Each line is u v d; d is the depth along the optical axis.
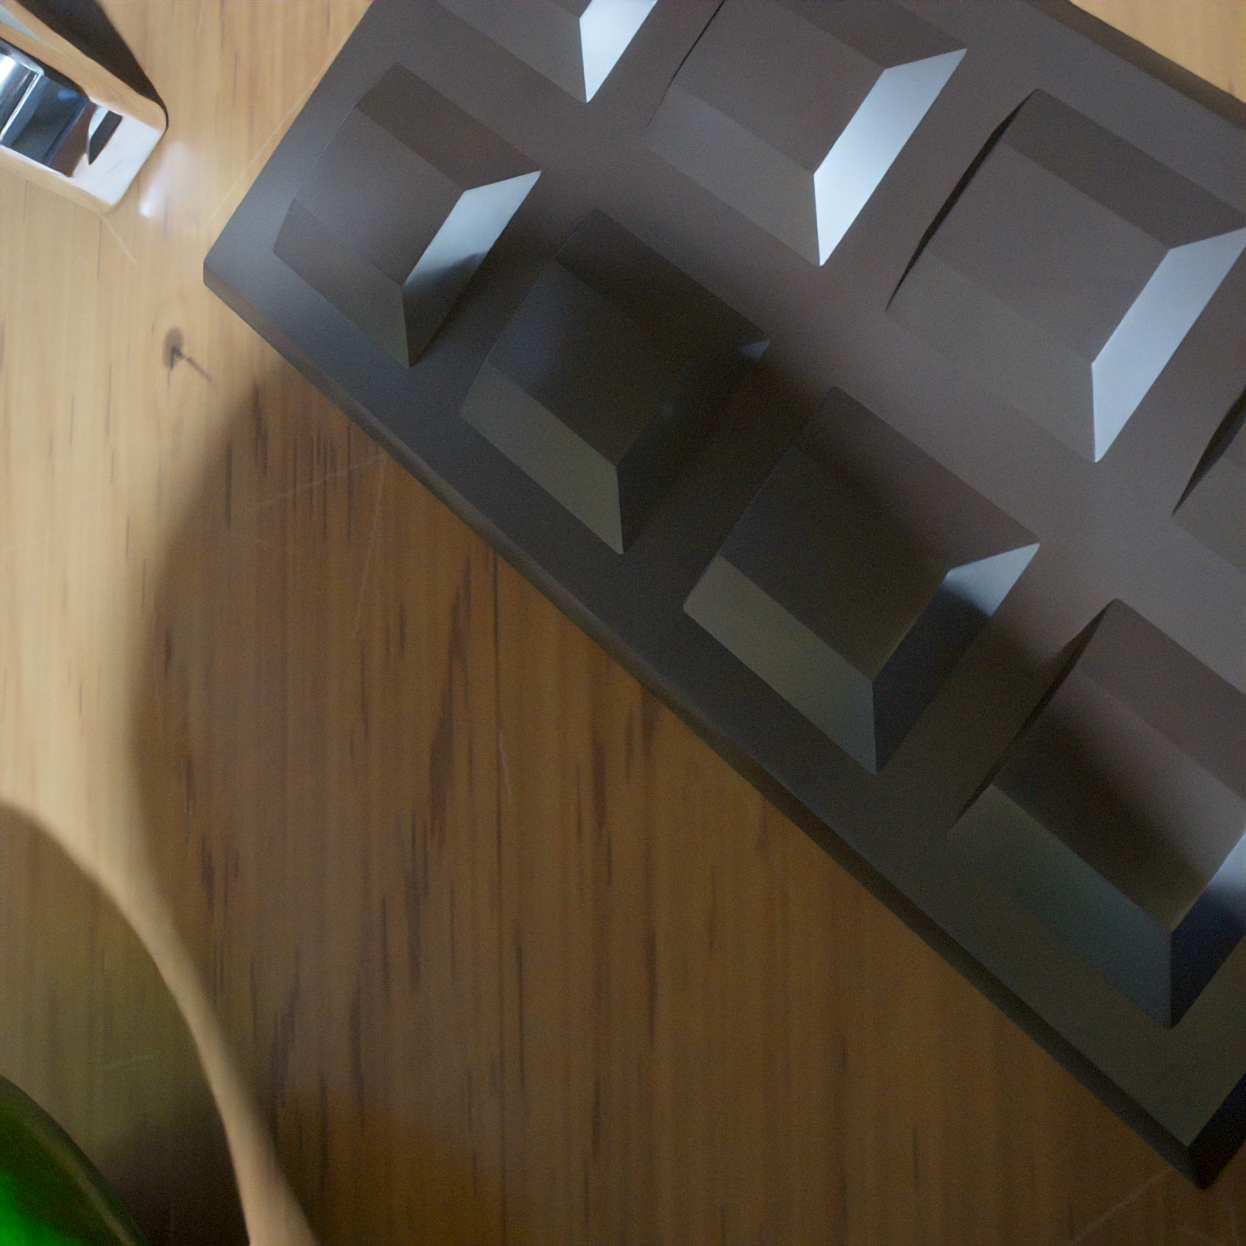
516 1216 0.203
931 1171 0.183
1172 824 0.172
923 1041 0.187
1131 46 0.197
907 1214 0.183
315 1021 0.221
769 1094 0.193
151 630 0.247
